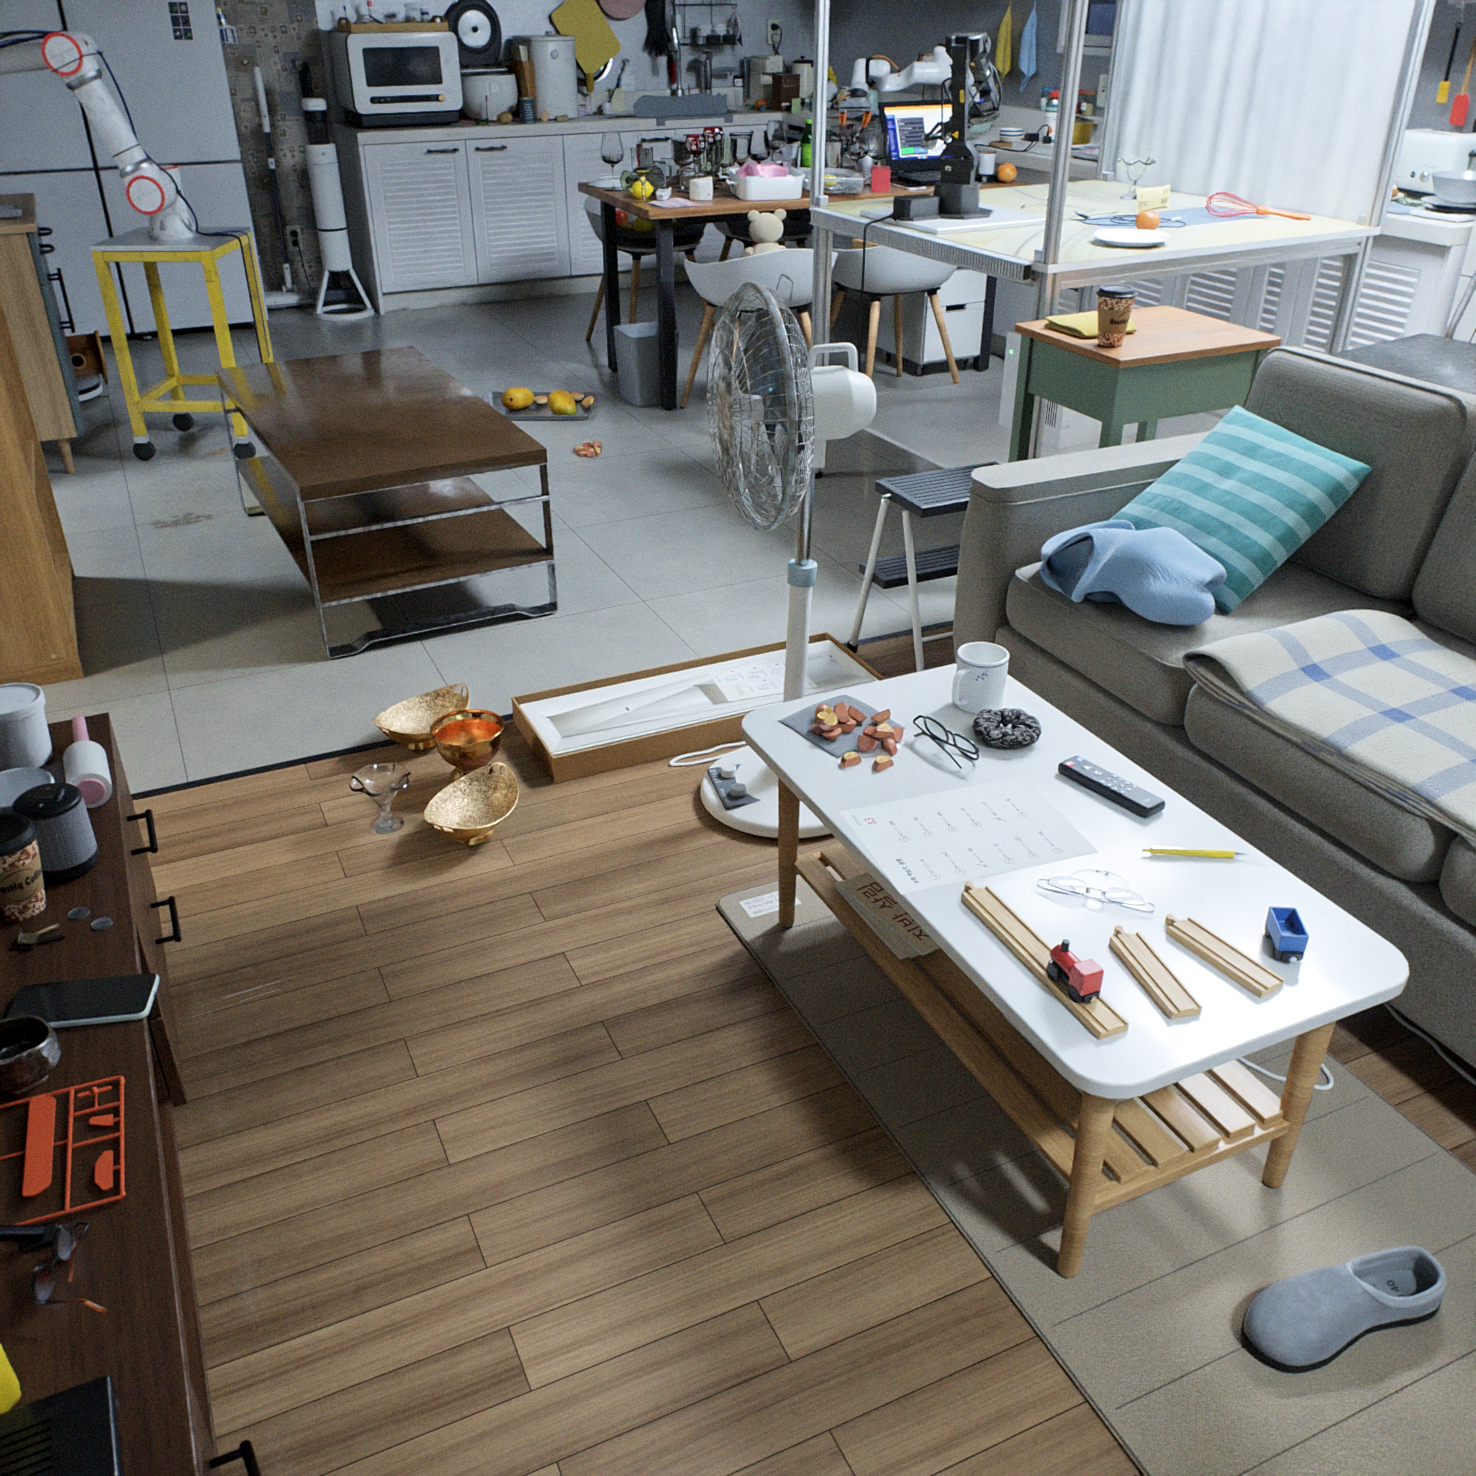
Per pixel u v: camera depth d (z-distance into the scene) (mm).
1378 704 2078
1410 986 1943
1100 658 2438
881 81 5531
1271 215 3780
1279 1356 1568
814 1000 2157
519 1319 1654
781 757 2043
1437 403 2339
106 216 6324
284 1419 1541
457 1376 1587
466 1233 1767
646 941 2301
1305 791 2054
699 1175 1851
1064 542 2500
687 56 7235
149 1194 1259
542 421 5011
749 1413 1543
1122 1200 1659
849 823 1882
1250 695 2131
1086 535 2463
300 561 3383
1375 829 1945
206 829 2614
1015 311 5586
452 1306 1670
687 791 2724
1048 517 2665
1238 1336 1620
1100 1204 1642
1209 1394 1554
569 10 6844
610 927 2336
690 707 2927
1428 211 3839
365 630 3409
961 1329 1637
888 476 4433
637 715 2897
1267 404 2650
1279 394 2619
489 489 4346
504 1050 2069
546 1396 1563
